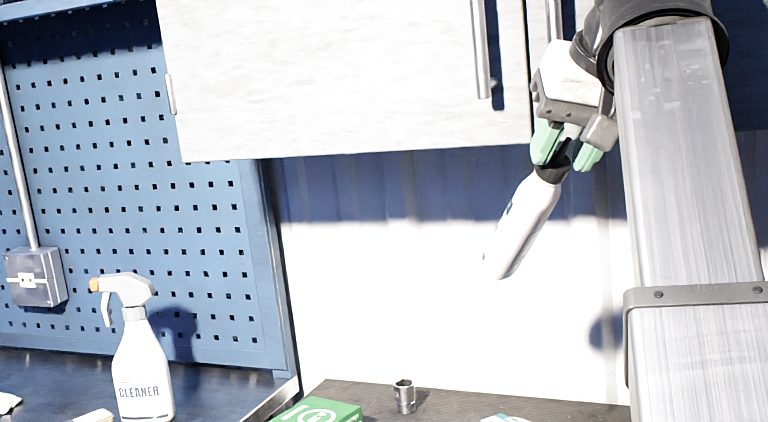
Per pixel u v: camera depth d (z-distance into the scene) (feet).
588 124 2.685
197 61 4.013
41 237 6.086
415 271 4.872
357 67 3.634
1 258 6.348
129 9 5.195
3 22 5.504
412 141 3.603
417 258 4.863
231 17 3.863
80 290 6.039
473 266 4.734
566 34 3.196
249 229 5.201
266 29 3.794
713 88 2.212
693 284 1.872
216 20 3.905
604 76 2.568
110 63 5.374
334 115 3.746
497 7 3.290
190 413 5.169
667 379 1.768
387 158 4.752
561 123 2.955
